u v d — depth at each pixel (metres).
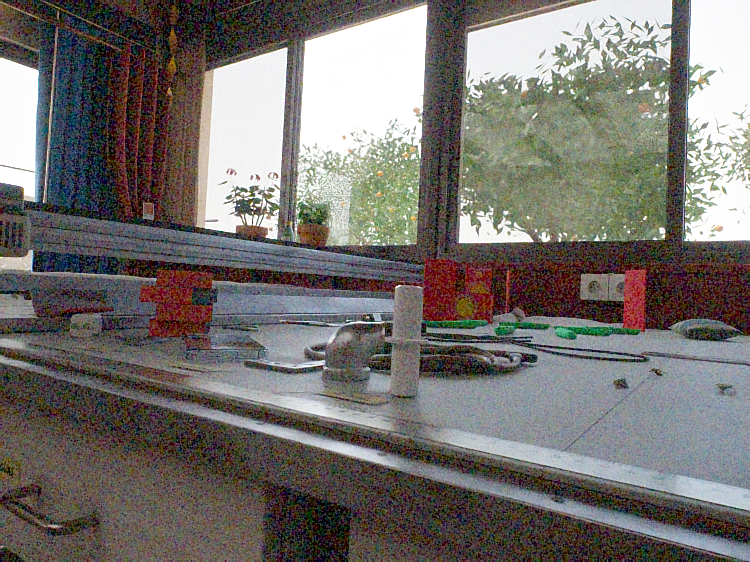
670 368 0.586
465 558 0.248
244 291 1.153
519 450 0.239
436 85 2.119
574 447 0.249
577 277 1.745
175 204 2.895
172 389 0.353
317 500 0.360
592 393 0.400
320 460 0.249
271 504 0.327
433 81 2.137
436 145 2.104
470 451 0.235
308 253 1.314
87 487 0.435
